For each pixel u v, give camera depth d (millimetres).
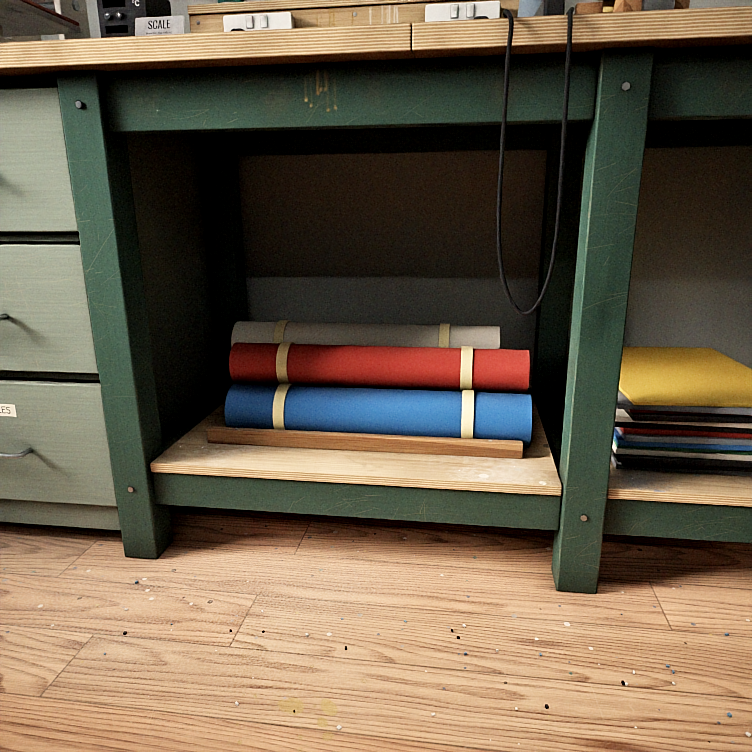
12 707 837
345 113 917
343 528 1289
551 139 1342
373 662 914
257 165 1561
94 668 906
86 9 1381
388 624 995
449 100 891
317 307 1643
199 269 1486
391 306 1613
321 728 800
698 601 1046
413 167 1507
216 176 1469
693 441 1046
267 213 1591
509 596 1063
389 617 1012
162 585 1102
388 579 1114
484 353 1184
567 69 800
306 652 935
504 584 1096
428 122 904
